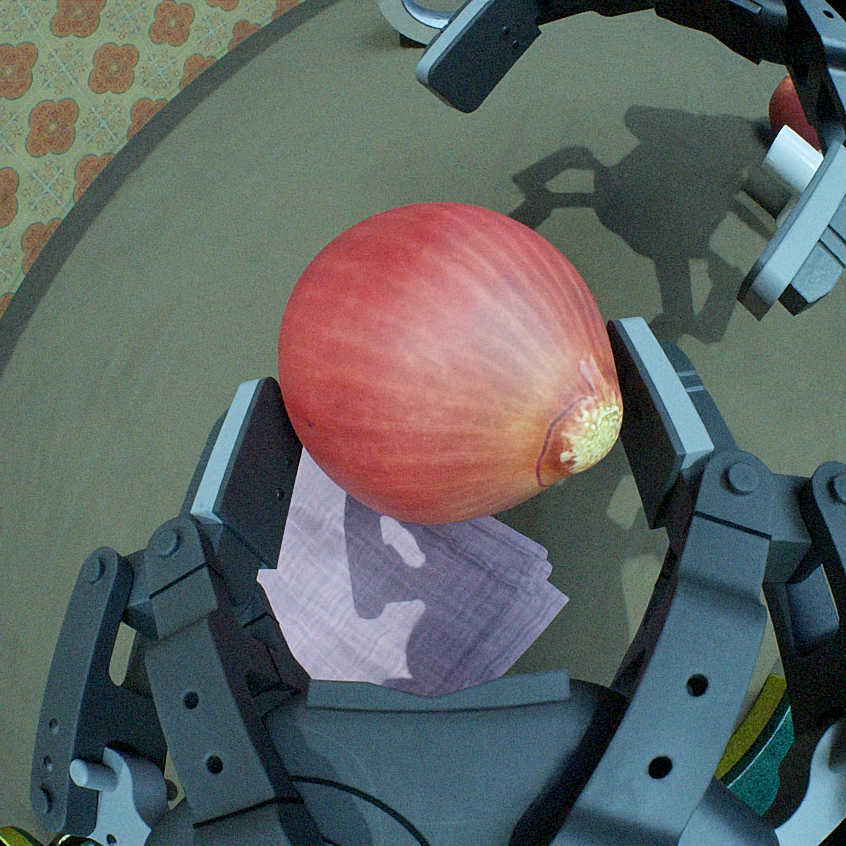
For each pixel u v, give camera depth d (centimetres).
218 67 34.2
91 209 29.0
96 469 21.0
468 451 6.9
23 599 19.2
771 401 17.6
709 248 20.5
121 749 5.2
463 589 16.8
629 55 27.5
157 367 22.4
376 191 24.0
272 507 8.8
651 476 6.9
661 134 23.7
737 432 17.5
